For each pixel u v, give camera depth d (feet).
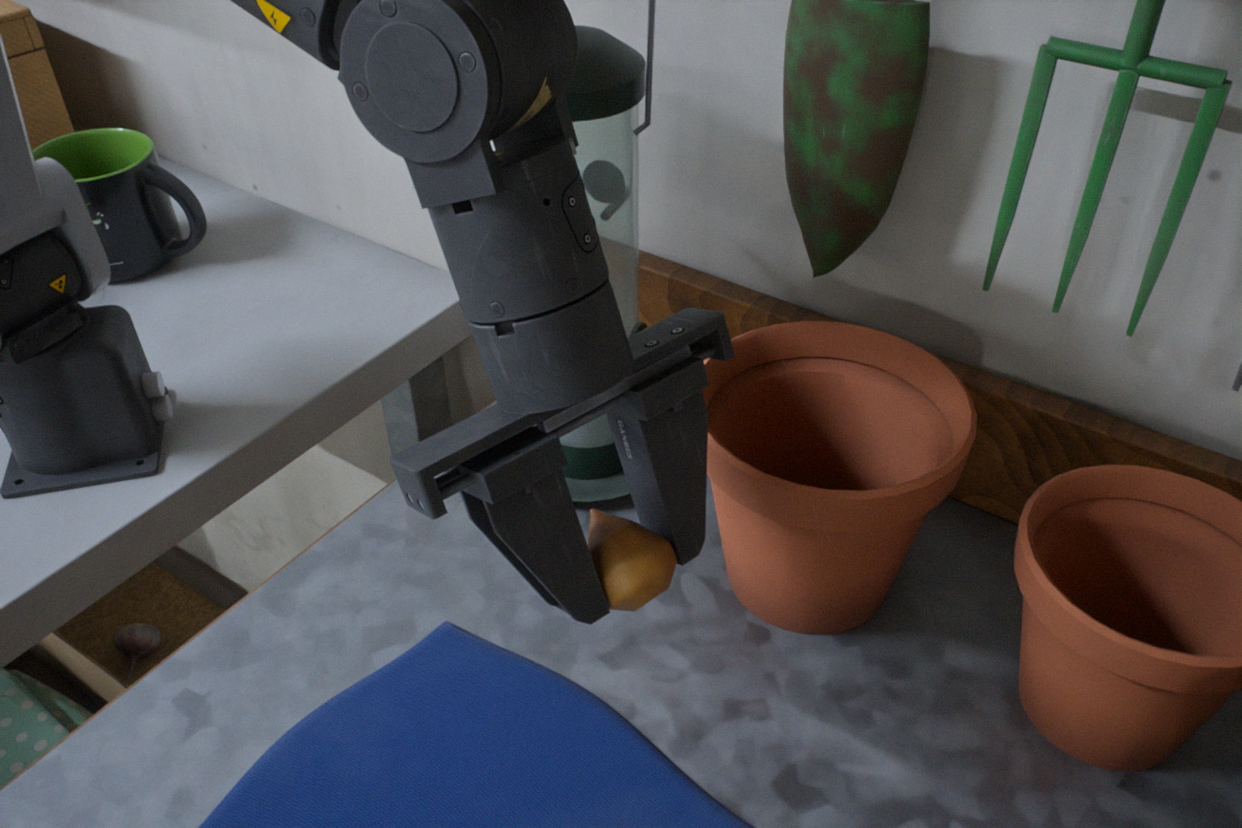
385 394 2.632
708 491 2.186
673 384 1.447
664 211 2.312
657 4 2.052
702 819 1.630
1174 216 1.580
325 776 1.692
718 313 1.507
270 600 1.973
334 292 2.768
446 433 1.370
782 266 2.205
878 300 2.113
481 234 1.259
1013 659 1.857
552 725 1.759
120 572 2.159
